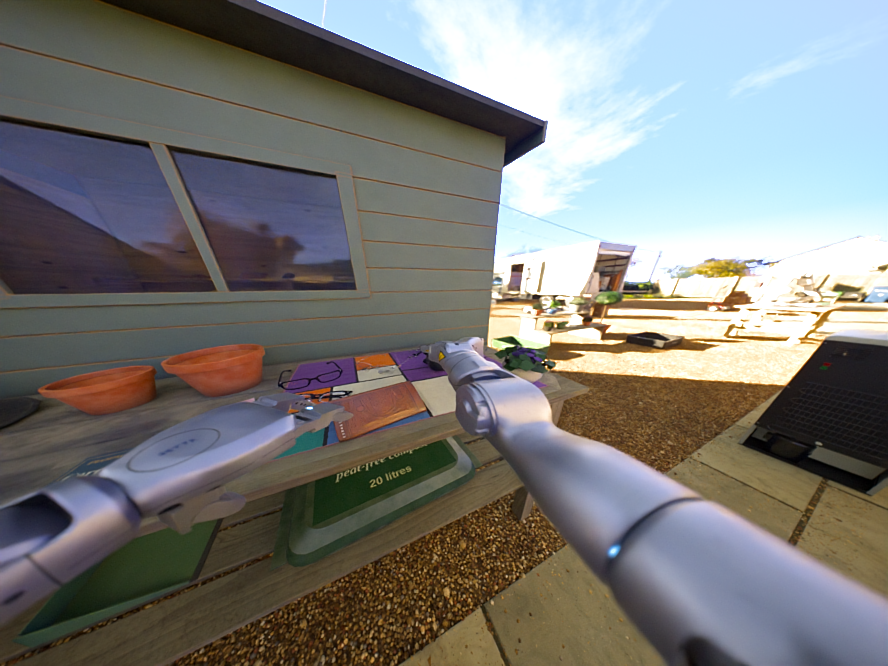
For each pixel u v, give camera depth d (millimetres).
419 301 781
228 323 584
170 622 383
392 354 737
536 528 710
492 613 525
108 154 853
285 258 1524
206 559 471
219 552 484
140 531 213
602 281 7933
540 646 476
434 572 602
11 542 81
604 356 2421
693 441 1093
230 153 462
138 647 356
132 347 524
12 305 425
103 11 355
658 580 63
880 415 758
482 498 600
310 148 515
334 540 458
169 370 405
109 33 364
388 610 532
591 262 6742
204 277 1299
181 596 415
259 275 1367
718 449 1038
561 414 1341
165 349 550
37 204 903
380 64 451
